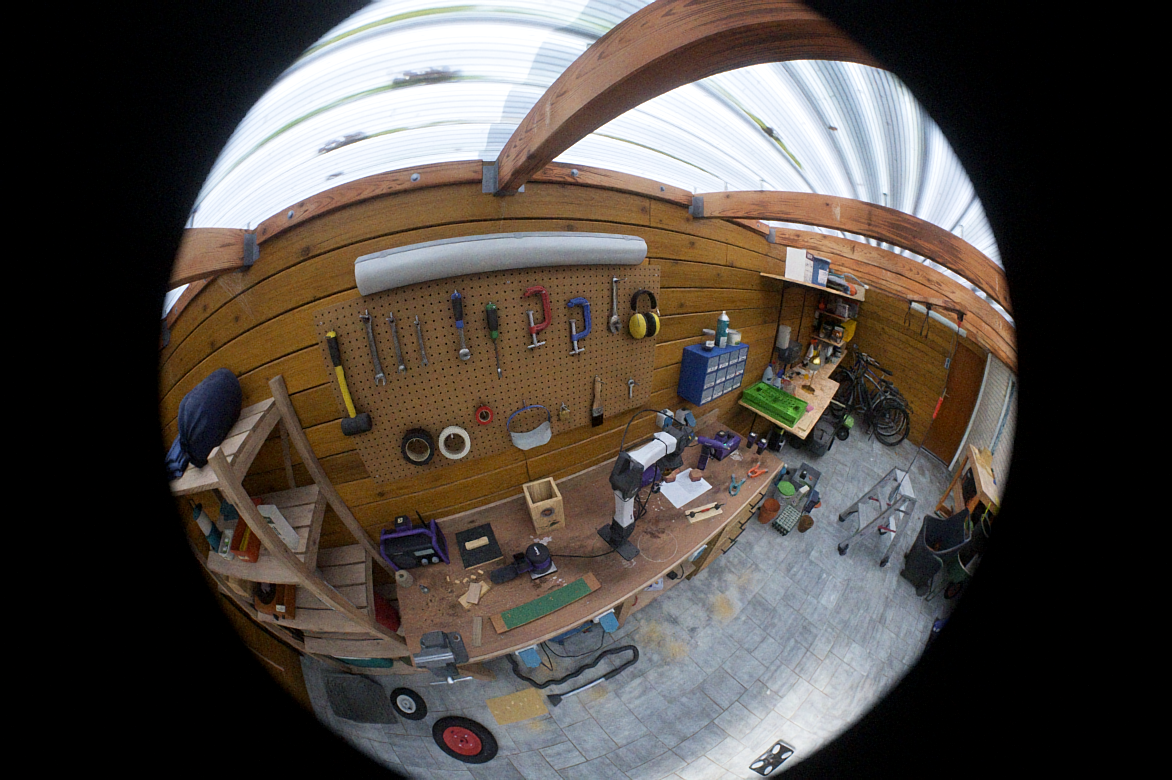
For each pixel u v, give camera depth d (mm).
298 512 464
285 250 352
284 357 457
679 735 448
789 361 2053
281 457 500
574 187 765
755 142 441
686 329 1298
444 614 640
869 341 2881
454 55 143
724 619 1171
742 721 403
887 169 191
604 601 761
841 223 508
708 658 935
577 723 609
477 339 790
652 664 972
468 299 730
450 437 855
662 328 1208
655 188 877
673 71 132
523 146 407
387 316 616
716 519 1060
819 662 544
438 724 382
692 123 392
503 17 84
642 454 828
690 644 1059
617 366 1121
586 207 816
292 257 379
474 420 882
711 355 1228
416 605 640
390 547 723
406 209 543
